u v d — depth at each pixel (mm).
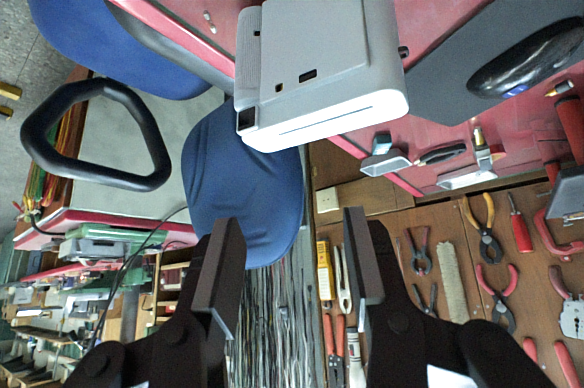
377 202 967
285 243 636
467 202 794
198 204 825
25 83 1414
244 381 1104
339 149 1111
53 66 1322
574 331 612
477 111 425
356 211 99
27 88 1449
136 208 1053
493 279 731
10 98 1512
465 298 760
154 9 243
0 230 4337
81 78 1108
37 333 4152
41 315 4139
